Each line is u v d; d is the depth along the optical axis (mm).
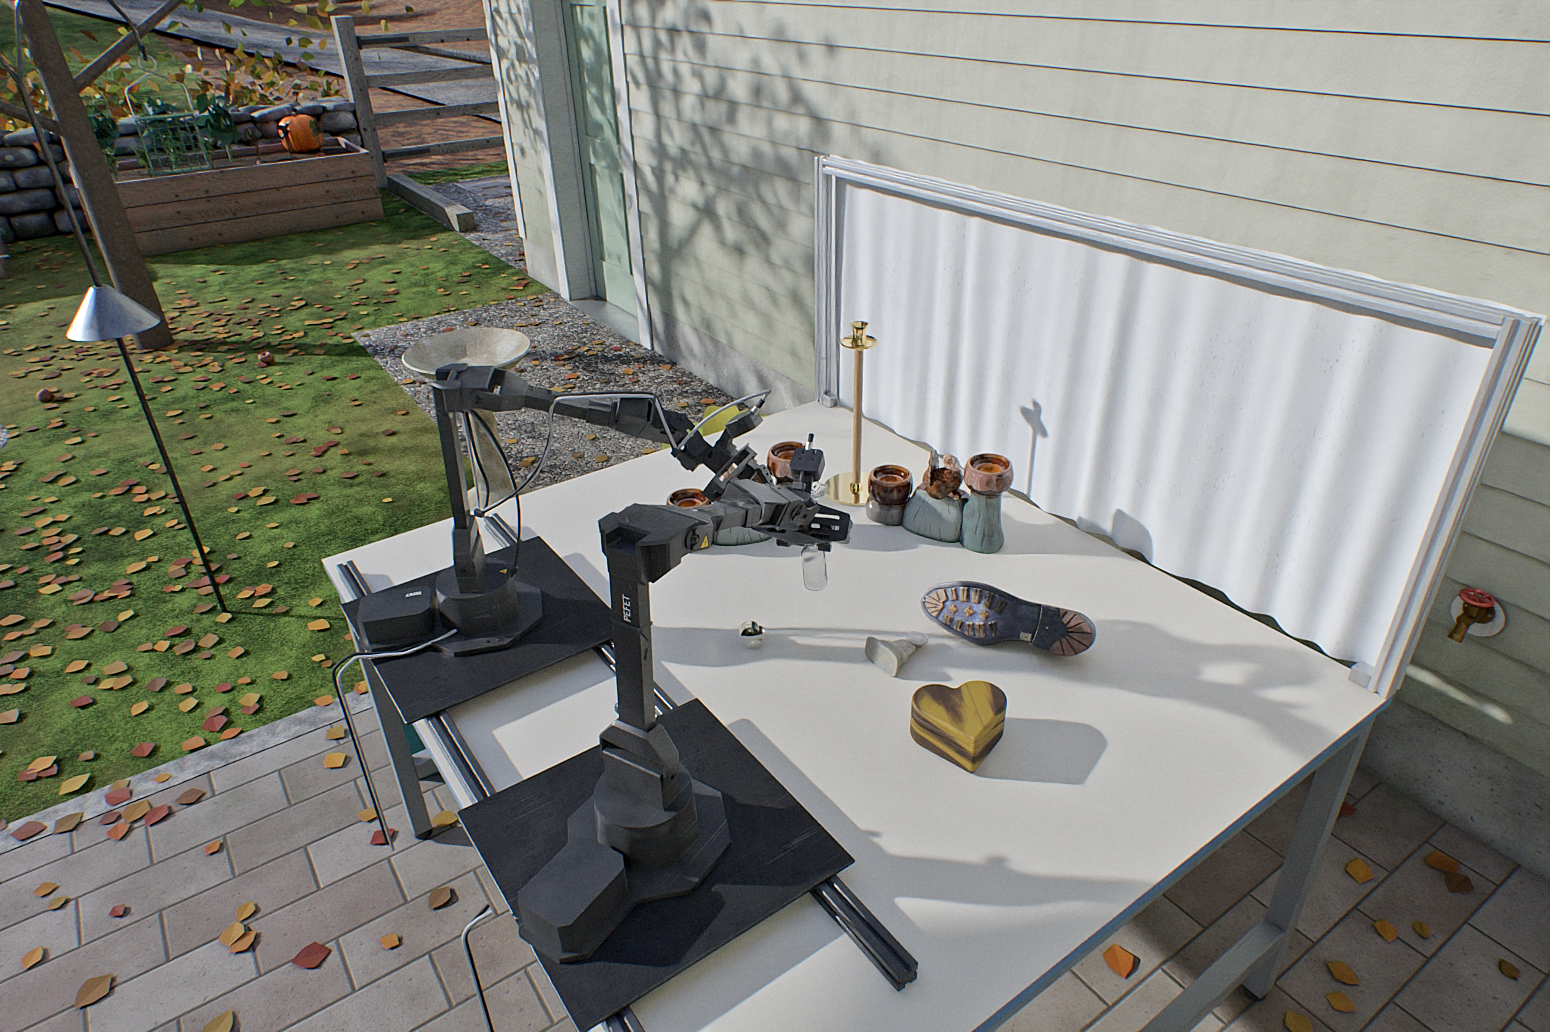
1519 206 1781
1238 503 1665
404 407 4460
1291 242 2139
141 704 2719
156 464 4003
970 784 1369
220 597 3071
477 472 3507
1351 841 2216
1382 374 1396
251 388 4700
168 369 4943
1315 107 2017
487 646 1594
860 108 3152
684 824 1202
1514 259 1814
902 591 1777
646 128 4350
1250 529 1648
